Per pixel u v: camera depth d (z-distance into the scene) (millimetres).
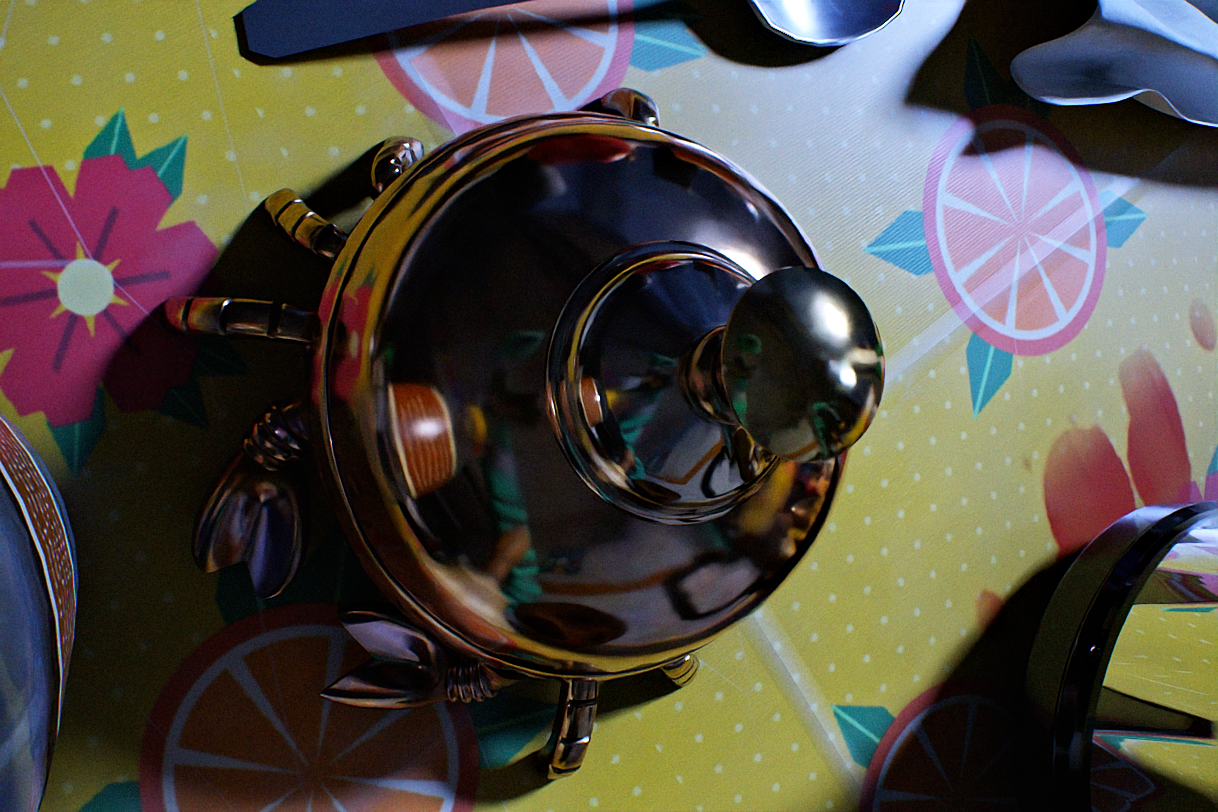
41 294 173
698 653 220
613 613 163
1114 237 273
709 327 150
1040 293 261
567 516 155
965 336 251
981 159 256
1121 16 234
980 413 252
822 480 177
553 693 207
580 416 150
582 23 215
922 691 242
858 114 241
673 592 164
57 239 175
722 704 222
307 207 182
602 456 150
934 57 251
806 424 129
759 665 225
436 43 203
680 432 149
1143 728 209
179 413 182
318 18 190
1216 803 189
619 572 160
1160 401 277
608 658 170
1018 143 261
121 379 178
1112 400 270
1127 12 235
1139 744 209
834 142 238
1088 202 270
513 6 209
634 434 148
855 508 236
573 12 214
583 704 190
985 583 251
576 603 160
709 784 220
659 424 148
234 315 170
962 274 251
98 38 178
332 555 192
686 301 151
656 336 148
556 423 152
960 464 249
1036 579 257
